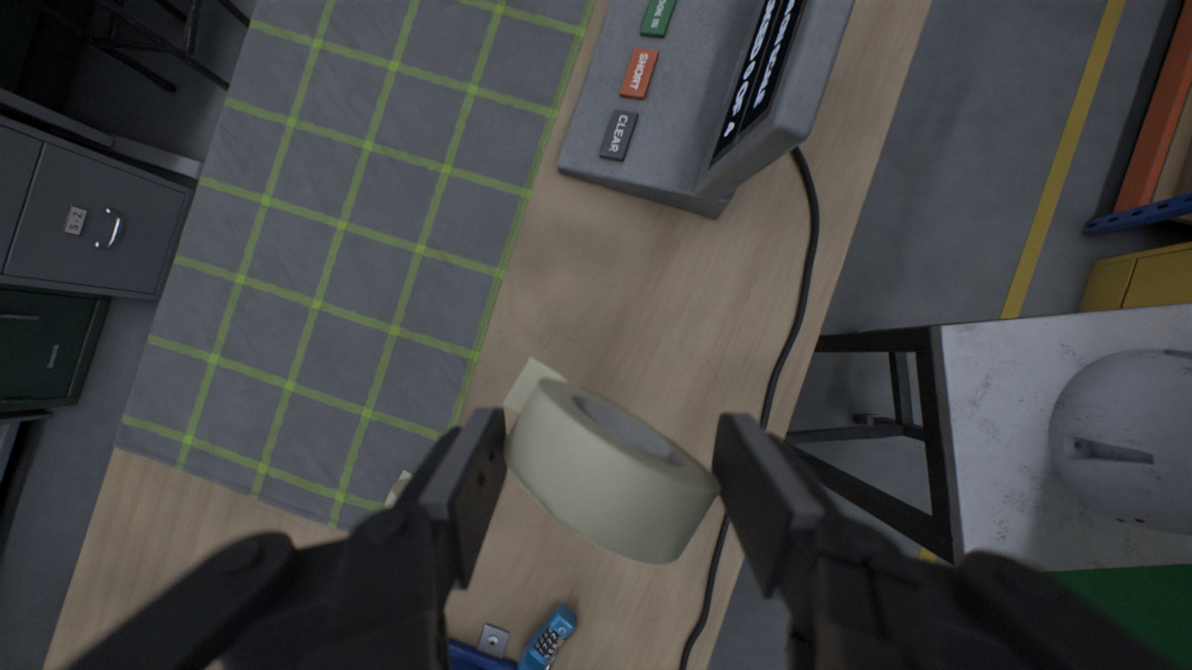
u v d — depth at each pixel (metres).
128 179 1.183
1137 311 0.431
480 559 0.417
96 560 0.444
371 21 0.431
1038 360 0.437
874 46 0.399
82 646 0.443
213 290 0.438
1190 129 1.063
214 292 0.438
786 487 0.071
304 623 0.054
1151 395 0.375
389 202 0.427
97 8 1.394
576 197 0.416
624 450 0.080
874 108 0.399
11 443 1.306
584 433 0.079
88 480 1.374
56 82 1.366
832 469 0.732
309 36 0.435
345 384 0.428
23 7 1.253
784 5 0.283
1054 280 1.192
